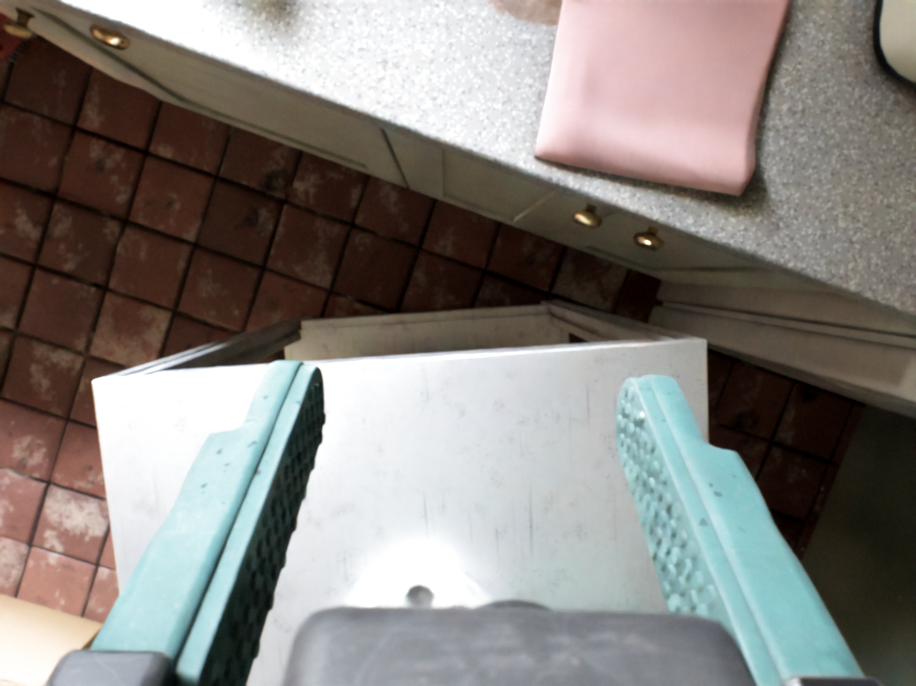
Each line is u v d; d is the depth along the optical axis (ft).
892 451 4.547
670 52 1.686
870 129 1.751
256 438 0.364
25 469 4.716
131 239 4.573
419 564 2.073
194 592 0.274
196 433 1.993
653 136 1.690
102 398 1.967
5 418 4.669
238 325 4.674
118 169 4.516
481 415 2.028
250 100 2.964
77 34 2.713
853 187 1.767
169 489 2.008
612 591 2.114
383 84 1.679
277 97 2.638
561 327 3.898
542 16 1.677
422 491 2.047
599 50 1.672
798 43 1.717
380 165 3.454
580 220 2.231
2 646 4.338
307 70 1.667
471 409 2.025
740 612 0.284
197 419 1.988
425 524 2.059
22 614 4.682
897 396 2.119
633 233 2.755
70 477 4.740
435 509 2.055
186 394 1.978
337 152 3.767
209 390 1.980
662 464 0.378
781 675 0.259
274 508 0.340
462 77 1.687
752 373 4.894
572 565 2.097
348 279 4.675
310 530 2.044
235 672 0.291
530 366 2.018
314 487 2.029
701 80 1.697
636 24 1.674
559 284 4.750
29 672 4.207
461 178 3.089
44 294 4.587
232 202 4.577
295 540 2.045
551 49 1.689
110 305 4.616
